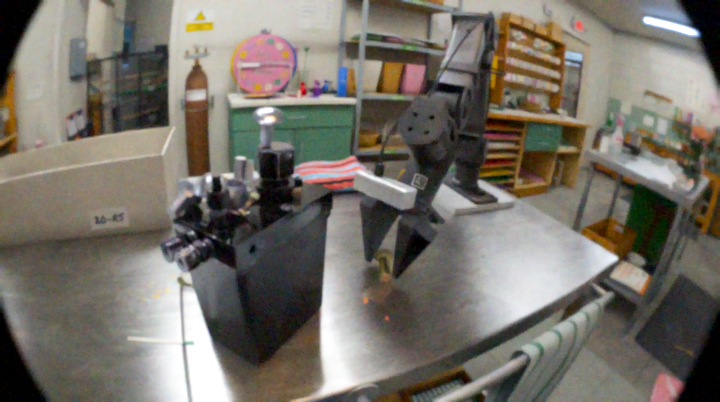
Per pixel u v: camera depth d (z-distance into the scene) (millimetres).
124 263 456
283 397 296
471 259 569
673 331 1316
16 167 529
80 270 410
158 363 300
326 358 354
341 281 493
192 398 270
